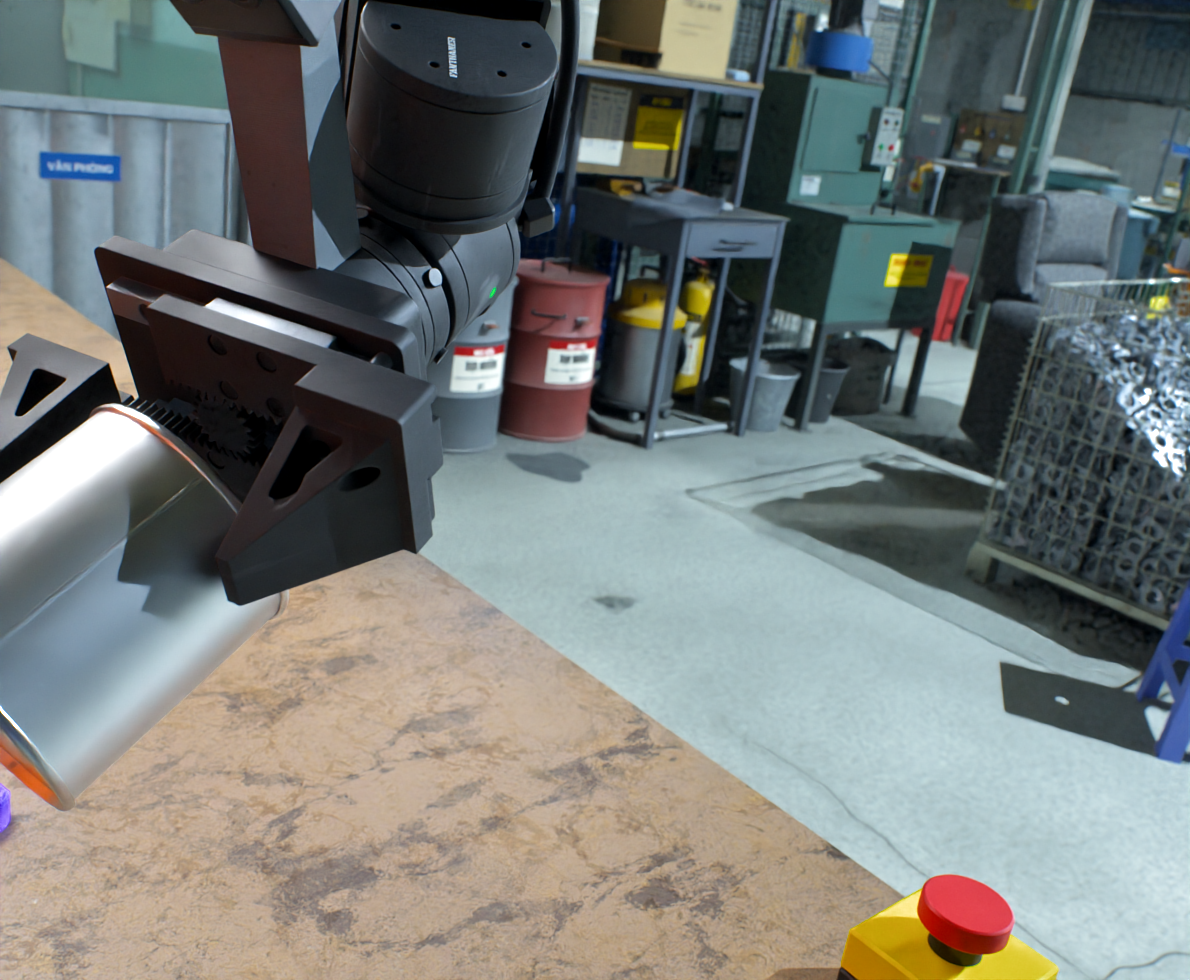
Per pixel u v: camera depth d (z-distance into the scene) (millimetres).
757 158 4801
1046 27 6624
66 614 272
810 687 2741
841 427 4951
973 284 7158
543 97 335
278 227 332
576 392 4210
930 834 2247
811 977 578
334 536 293
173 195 3742
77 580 275
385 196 346
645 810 691
